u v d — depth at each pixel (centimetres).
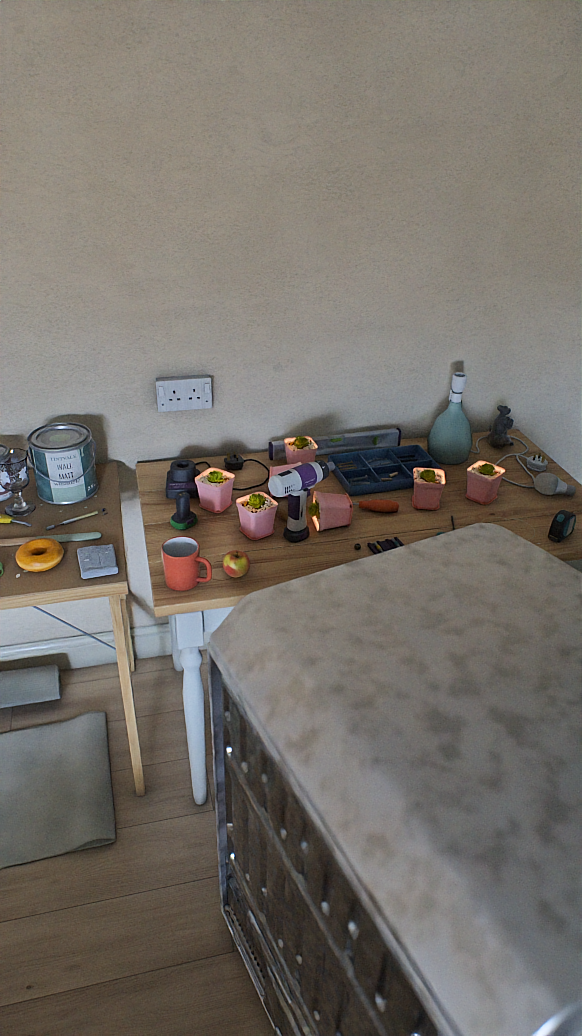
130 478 210.8
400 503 190.6
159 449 208.1
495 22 170.2
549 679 106.9
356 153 178.3
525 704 102.6
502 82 177.6
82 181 167.5
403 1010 87.7
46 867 182.4
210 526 179.3
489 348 216.0
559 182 194.2
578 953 74.1
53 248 173.6
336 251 189.9
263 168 175.1
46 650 234.7
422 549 134.4
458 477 203.1
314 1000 121.8
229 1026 153.5
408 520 183.7
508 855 83.1
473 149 184.4
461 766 93.4
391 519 183.9
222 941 168.2
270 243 184.9
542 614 119.4
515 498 194.1
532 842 84.5
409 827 86.8
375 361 209.5
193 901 175.9
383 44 167.2
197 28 157.2
